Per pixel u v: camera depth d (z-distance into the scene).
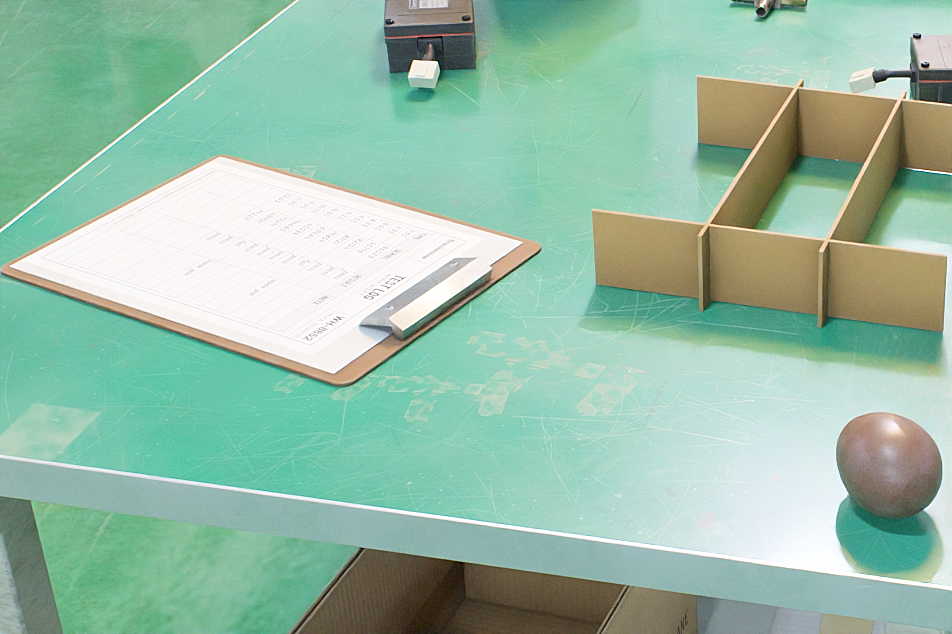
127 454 1.136
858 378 1.236
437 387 1.212
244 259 1.344
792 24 1.786
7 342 1.244
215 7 3.897
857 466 1.075
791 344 1.272
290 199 1.428
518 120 1.576
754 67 1.692
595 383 1.222
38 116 3.404
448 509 1.097
